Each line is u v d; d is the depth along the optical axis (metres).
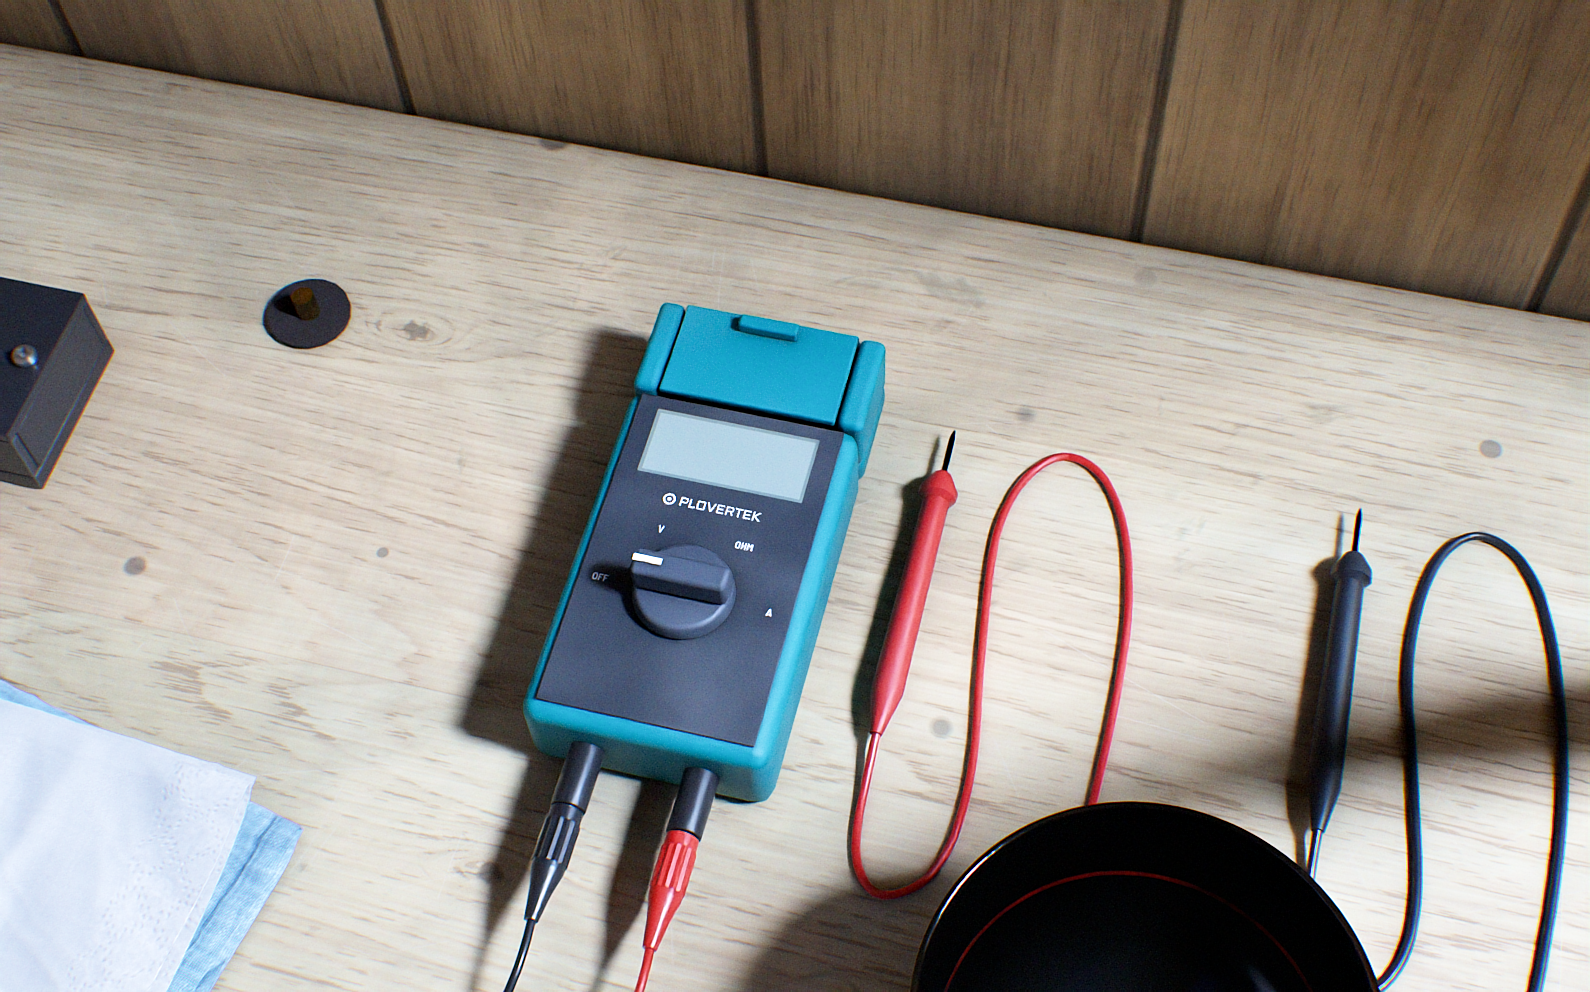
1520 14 0.604
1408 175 0.673
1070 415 0.692
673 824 0.597
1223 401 0.693
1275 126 0.669
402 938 0.605
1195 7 0.634
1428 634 0.644
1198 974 0.570
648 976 0.596
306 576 0.670
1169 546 0.664
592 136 0.764
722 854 0.615
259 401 0.708
